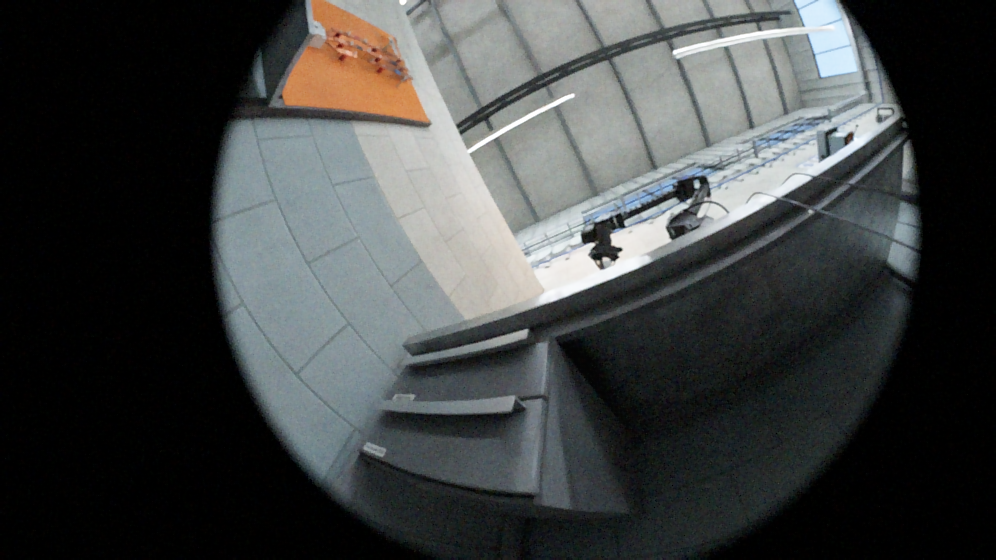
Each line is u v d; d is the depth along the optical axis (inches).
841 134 25.89
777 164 73.50
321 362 11.37
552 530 13.94
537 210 181.93
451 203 44.82
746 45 123.49
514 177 168.84
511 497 5.58
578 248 93.50
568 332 14.99
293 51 7.81
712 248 14.63
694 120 152.46
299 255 12.99
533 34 132.91
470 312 36.79
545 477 6.36
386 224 26.23
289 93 11.71
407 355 21.20
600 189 174.92
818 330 19.05
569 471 7.91
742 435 16.47
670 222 21.61
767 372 20.06
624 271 15.56
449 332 18.31
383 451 7.98
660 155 163.90
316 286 13.93
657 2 118.56
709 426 20.05
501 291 50.39
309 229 14.77
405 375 15.87
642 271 15.33
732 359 19.59
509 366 13.09
